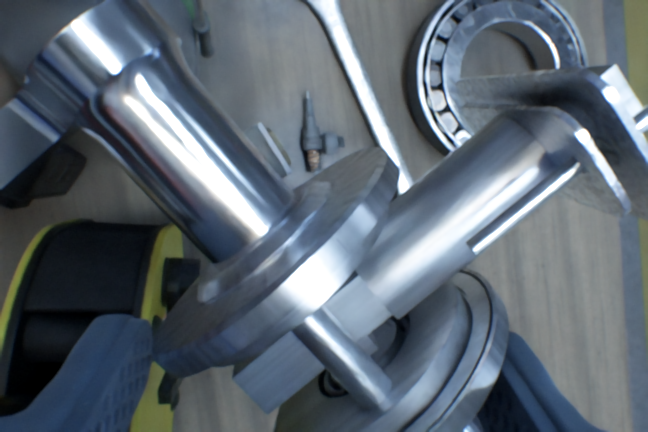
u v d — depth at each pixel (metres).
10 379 0.174
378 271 0.112
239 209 0.104
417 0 0.338
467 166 0.112
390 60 0.338
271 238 0.101
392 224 0.114
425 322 0.117
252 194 0.105
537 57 0.349
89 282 0.193
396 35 0.337
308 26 0.326
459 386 0.100
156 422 0.225
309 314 0.095
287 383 0.117
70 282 0.192
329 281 0.095
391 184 0.101
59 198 0.306
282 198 0.110
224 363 0.102
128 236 0.220
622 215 0.098
